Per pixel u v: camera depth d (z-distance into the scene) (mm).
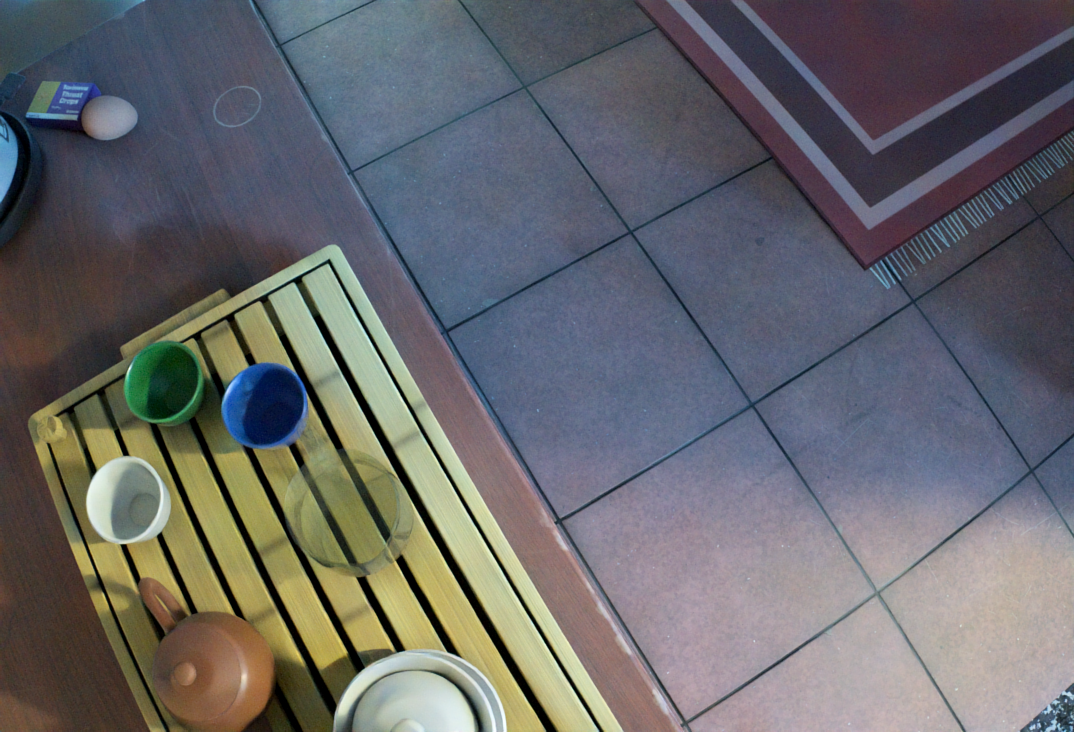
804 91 1348
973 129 1330
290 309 658
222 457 617
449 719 492
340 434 624
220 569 638
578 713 557
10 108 804
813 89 1350
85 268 736
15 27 930
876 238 1256
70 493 606
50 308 723
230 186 764
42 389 696
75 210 758
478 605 631
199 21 836
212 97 800
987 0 1436
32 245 745
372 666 506
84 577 584
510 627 577
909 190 1286
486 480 671
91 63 821
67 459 615
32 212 758
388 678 509
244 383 605
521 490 669
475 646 573
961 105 1346
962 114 1340
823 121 1328
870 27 1401
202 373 604
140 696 555
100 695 607
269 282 666
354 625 577
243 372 597
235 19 835
